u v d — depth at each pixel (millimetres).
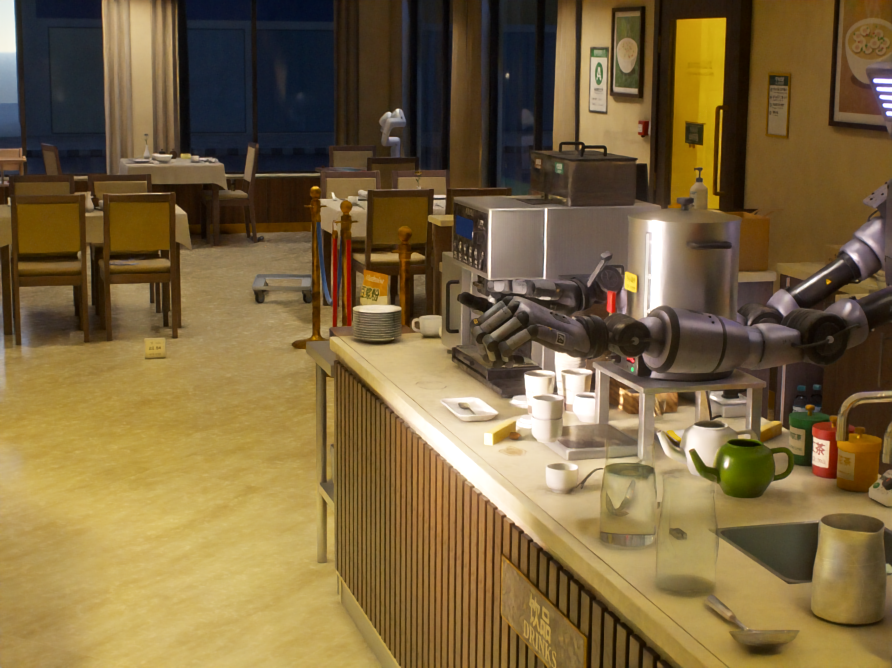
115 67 15032
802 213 7876
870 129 7185
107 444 7396
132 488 6670
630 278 3749
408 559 4291
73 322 10604
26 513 6303
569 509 3269
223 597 5368
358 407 4822
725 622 2634
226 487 6698
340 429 5096
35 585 5469
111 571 5621
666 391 3646
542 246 4360
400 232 7603
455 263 4647
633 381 3701
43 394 8432
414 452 4181
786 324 3493
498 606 3512
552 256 4372
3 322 10125
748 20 8316
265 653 4878
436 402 4237
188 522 6204
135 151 15303
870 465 3405
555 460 3655
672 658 2629
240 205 14830
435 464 3984
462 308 4745
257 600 5342
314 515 6311
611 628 2853
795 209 7943
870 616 2622
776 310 4290
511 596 3403
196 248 14485
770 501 3340
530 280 4052
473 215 4441
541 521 3190
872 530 2681
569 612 3084
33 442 7420
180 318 10426
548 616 3173
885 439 2918
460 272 4738
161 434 7594
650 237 3671
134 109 15232
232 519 6248
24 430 7647
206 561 5739
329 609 5263
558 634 3119
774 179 8145
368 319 5030
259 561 5744
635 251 3720
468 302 3238
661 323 3319
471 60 12911
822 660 2474
